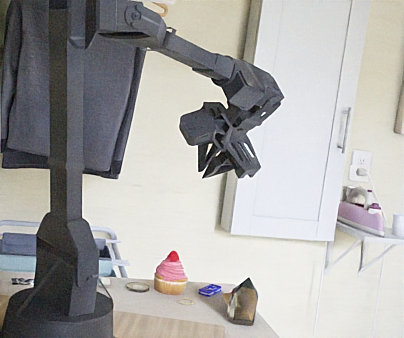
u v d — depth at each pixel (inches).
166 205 81.08
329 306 88.91
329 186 80.50
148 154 79.59
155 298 39.71
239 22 80.13
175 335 32.43
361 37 78.77
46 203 77.32
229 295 38.33
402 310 91.96
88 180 78.19
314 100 78.72
